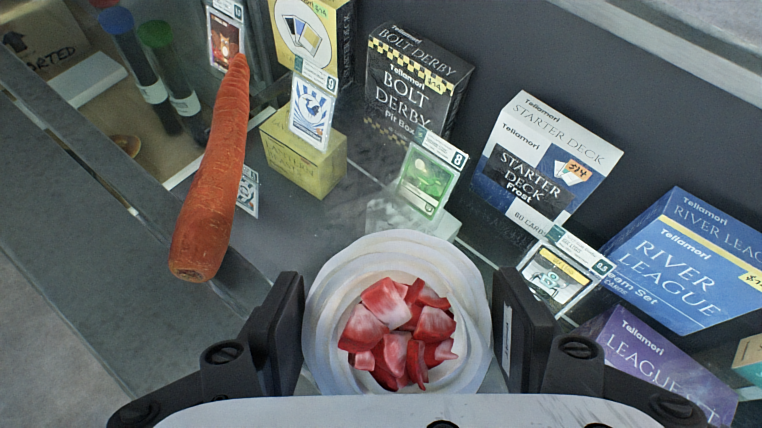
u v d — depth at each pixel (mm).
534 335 113
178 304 228
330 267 147
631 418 76
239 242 832
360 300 140
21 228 243
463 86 520
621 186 532
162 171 1181
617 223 575
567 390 92
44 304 1132
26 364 1056
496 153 529
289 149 811
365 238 151
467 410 78
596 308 729
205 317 225
